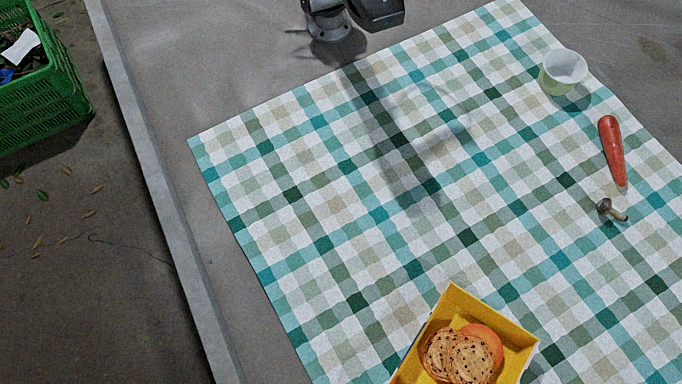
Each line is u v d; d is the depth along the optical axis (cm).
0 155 174.7
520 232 88.6
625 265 86.0
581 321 81.5
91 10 103.9
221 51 108.0
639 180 93.7
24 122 169.1
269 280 84.3
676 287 84.4
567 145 96.9
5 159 176.0
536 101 101.6
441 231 88.8
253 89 103.4
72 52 198.1
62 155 176.8
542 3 114.8
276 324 81.9
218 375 71.8
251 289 84.5
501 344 78.4
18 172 173.5
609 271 85.5
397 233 88.5
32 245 161.3
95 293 154.6
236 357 77.4
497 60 106.6
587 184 93.2
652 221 89.9
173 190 89.5
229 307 83.1
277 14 112.9
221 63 106.5
